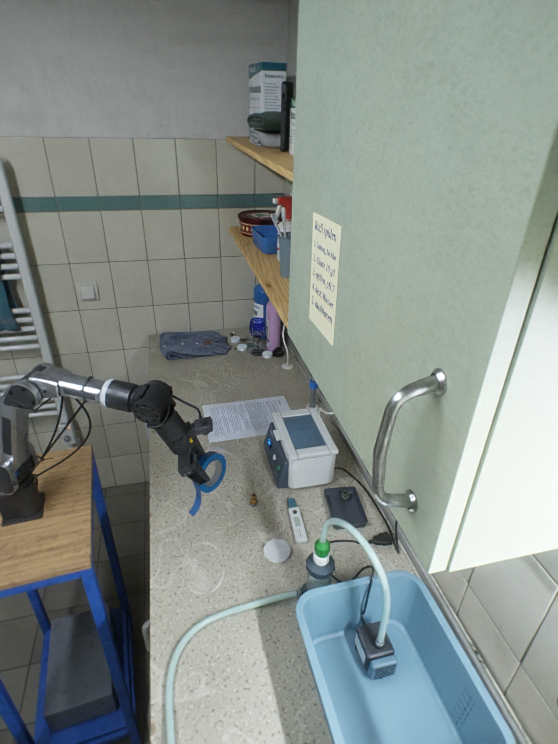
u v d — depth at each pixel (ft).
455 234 1.058
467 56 0.958
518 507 1.283
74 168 5.662
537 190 0.819
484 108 0.925
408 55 1.171
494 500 1.239
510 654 2.637
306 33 1.879
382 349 1.491
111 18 5.066
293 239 2.375
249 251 5.286
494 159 0.912
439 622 2.776
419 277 1.228
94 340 6.801
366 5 1.360
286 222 4.794
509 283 0.908
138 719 5.173
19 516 3.733
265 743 2.588
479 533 1.300
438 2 1.033
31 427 7.252
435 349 1.188
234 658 2.974
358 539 2.659
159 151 5.793
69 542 3.570
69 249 6.104
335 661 2.963
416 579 3.018
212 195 6.202
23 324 6.440
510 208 0.884
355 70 1.475
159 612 3.224
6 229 5.811
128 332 6.866
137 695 5.381
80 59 5.175
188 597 3.327
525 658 2.514
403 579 3.048
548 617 2.317
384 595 2.611
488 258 0.959
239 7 5.290
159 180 5.956
